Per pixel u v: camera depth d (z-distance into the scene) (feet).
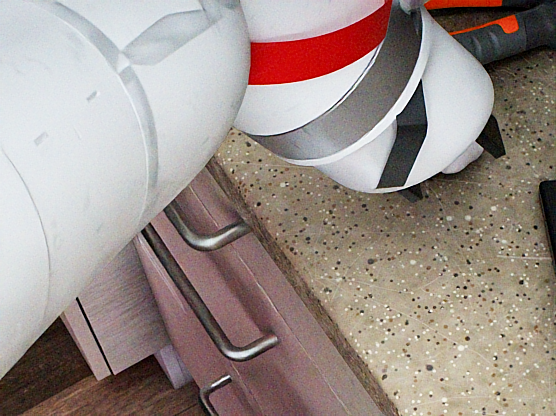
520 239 2.149
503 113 2.268
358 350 2.112
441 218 2.189
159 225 3.813
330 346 2.530
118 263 4.720
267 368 3.370
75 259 0.975
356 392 2.531
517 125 2.252
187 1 1.110
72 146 0.956
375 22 1.395
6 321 0.891
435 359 2.075
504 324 2.084
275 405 3.574
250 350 3.005
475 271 2.135
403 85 1.495
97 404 5.589
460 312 2.105
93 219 0.985
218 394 4.676
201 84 1.109
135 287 4.879
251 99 1.450
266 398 3.660
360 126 1.505
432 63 1.535
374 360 2.092
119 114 1.013
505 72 2.308
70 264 0.969
